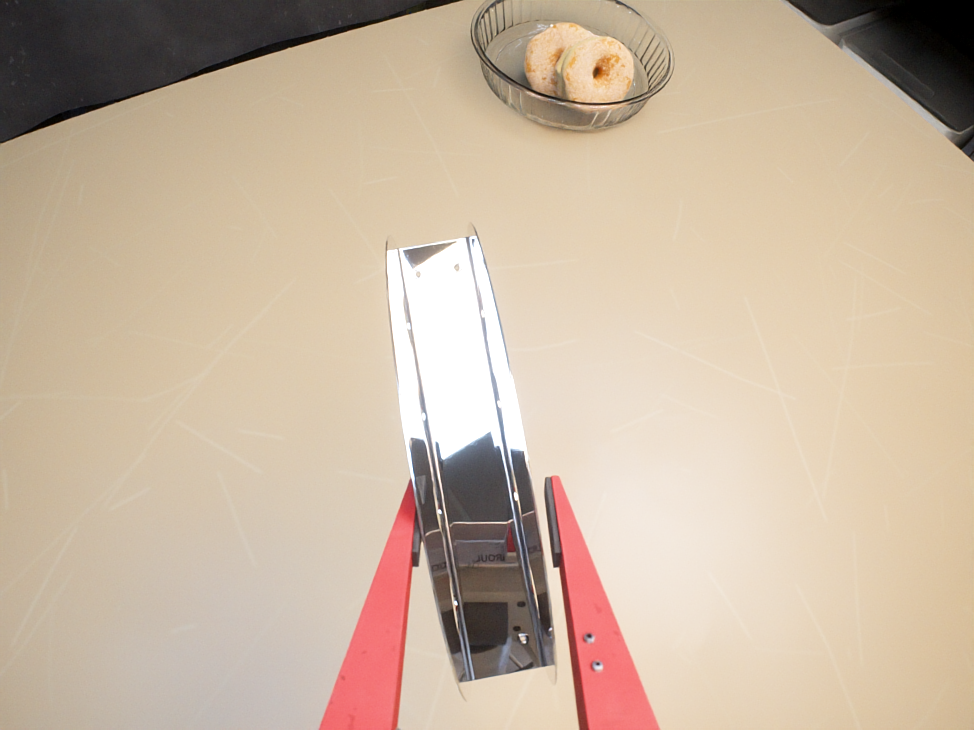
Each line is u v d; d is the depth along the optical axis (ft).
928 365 2.117
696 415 1.933
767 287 2.207
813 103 2.766
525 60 2.448
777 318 2.145
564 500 0.640
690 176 2.439
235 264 2.037
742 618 1.650
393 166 2.309
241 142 2.301
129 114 2.325
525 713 1.494
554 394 1.921
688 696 1.544
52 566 1.541
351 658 0.480
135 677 1.443
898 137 2.723
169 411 1.775
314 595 1.579
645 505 1.779
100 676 1.434
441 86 2.552
